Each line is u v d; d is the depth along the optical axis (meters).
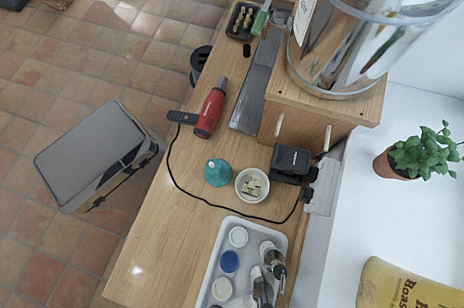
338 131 0.444
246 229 0.628
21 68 1.998
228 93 0.777
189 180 0.687
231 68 0.810
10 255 1.497
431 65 0.399
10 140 1.773
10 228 1.554
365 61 0.280
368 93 0.387
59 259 1.475
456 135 0.424
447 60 0.380
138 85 1.874
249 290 0.583
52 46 2.061
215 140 0.725
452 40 0.345
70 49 2.038
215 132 0.733
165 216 0.657
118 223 1.526
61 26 2.133
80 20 2.148
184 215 0.655
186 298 0.588
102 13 2.159
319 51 0.299
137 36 2.044
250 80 0.786
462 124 0.430
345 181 0.407
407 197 0.393
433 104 0.446
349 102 0.383
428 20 0.219
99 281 1.421
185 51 1.961
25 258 1.486
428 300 0.240
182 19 2.082
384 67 0.300
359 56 0.273
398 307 0.266
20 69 1.995
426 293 0.246
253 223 0.615
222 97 0.715
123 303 0.592
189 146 0.723
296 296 0.512
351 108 0.379
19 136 1.780
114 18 2.130
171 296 0.591
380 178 0.406
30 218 1.569
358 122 0.386
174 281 0.602
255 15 0.872
